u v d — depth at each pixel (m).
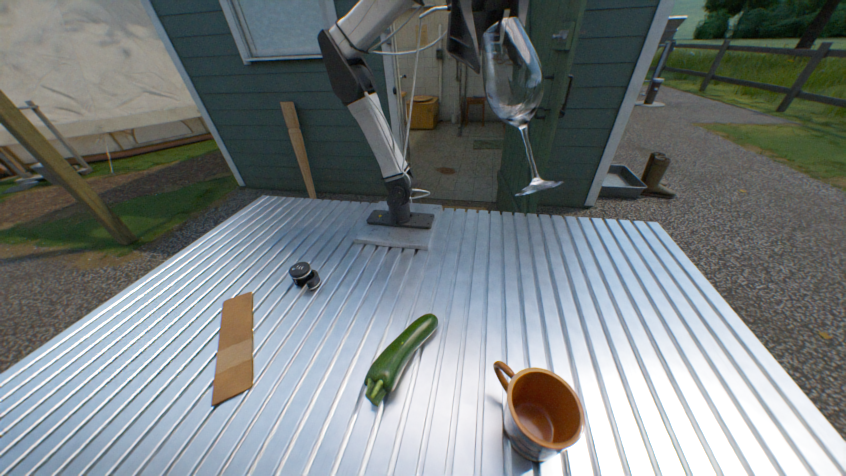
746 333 0.471
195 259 0.703
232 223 0.842
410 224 0.748
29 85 3.727
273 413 0.399
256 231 0.799
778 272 1.685
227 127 2.600
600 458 0.341
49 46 3.901
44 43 3.897
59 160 1.814
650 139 3.814
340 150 2.517
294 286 0.609
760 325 1.394
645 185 2.422
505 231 0.747
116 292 1.784
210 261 0.694
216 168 3.594
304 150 2.463
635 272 0.604
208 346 0.494
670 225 2.134
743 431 0.357
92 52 4.059
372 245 0.721
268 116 2.444
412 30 4.301
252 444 0.369
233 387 0.428
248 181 2.979
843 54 3.994
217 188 3.073
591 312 0.520
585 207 2.395
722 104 5.353
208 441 0.373
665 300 0.535
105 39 4.202
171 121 4.216
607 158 2.093
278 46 2.091
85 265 2.028
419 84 4.772
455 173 3.114
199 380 0.444
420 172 3.179
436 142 4.080
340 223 0.816
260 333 0.512
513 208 1.839
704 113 4.846
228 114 2.510
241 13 1.986
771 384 0.409
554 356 0.452
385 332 0.517
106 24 4.277
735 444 0.348
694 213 2.258
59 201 2.971
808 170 2.818
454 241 0.720
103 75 4.023
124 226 2.185
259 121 2.491
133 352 0.490
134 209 2.741
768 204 2.322
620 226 0.757
